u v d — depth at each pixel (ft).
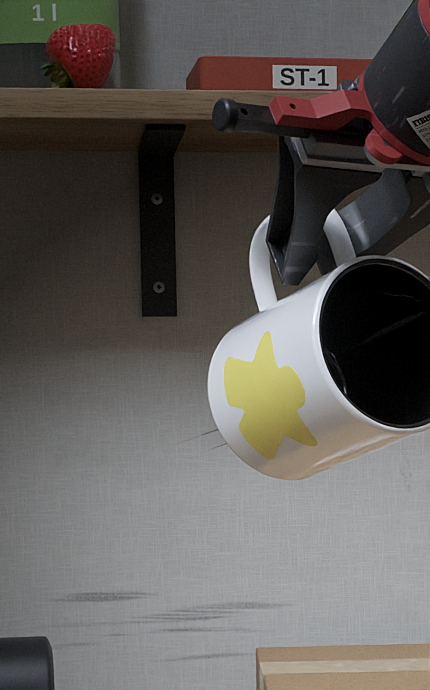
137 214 4.245
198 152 4.248
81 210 4.226
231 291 4.299
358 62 3.819
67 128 3.804
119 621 4.358
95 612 4.347
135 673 4.380
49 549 4.313
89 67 3.715
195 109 3.692
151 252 4.238
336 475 4.390
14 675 3.812
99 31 3.744
